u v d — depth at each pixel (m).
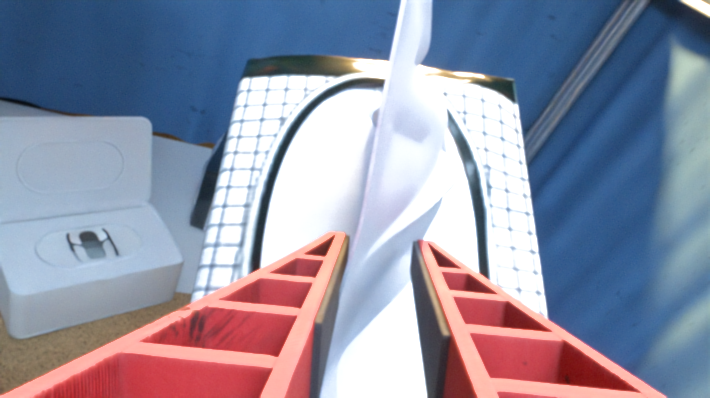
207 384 0.050
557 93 1.021
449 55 0.934
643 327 0.807
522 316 0.073
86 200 0.644
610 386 0.054
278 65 0.276
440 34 0.915
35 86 0.844
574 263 0.962
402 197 0.113
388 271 0.146
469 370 0.052
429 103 0.111
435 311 0.072
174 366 0.050
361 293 0.132
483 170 0.245
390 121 0.088
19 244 0.569
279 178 0.239
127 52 0.840
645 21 0.909
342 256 0.099
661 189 0.827
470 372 0.051
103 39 0.821
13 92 0.846
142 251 0.631
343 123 0.253
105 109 0.901
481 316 0.078
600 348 0.867
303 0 0.830
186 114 0.923
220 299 0.068
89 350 0.584
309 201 0.231
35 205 0.605
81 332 0.596
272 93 0.265
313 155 0.244
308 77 0.269
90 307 0.590
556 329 0.066
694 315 0.743
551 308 0.988
